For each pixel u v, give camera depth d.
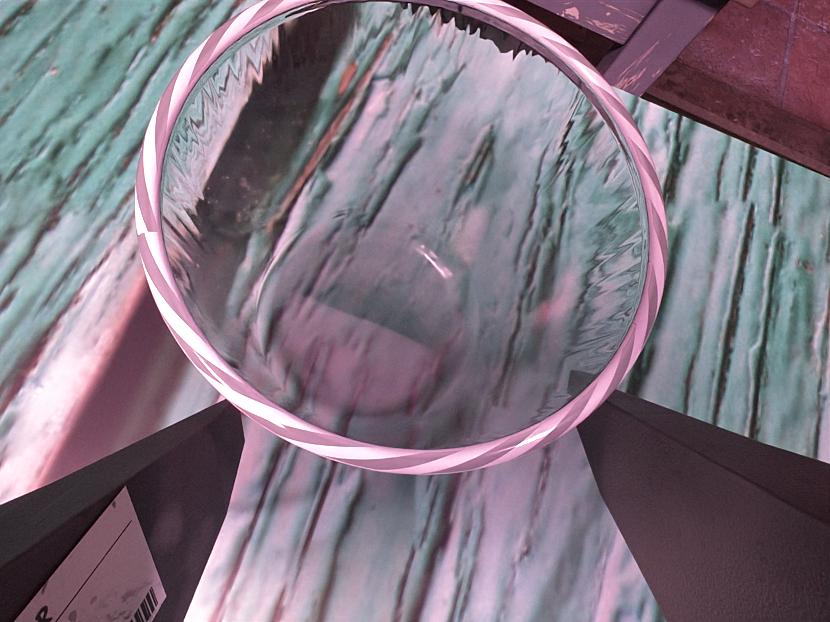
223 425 0.095
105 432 0.148
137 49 0.179
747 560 0.062
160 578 0.075
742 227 0.208
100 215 0.163
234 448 0.100
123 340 0.155
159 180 0.078
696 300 0.196
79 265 0.158
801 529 0.054
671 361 0.187
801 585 0.055
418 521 0.158
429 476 0.162
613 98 0.097
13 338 0.150
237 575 0.145
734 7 1.268
